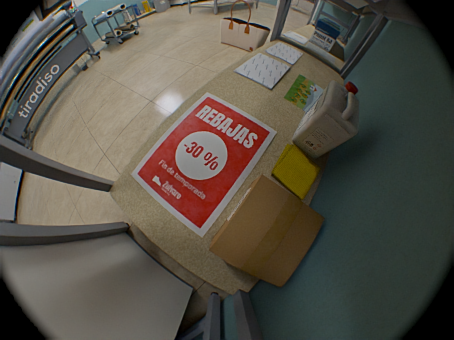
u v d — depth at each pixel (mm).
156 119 709
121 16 1266
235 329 236
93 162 631
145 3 1289
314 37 738
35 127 758
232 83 563
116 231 448
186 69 836
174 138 476
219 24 1156
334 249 229
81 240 256
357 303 77
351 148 388
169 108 730
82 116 736
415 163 97
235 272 363
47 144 667
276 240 294
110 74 875
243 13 1411
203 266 366
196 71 827
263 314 233
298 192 424
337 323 73
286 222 307
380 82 263
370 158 263
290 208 316
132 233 541
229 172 448
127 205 409
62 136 688
